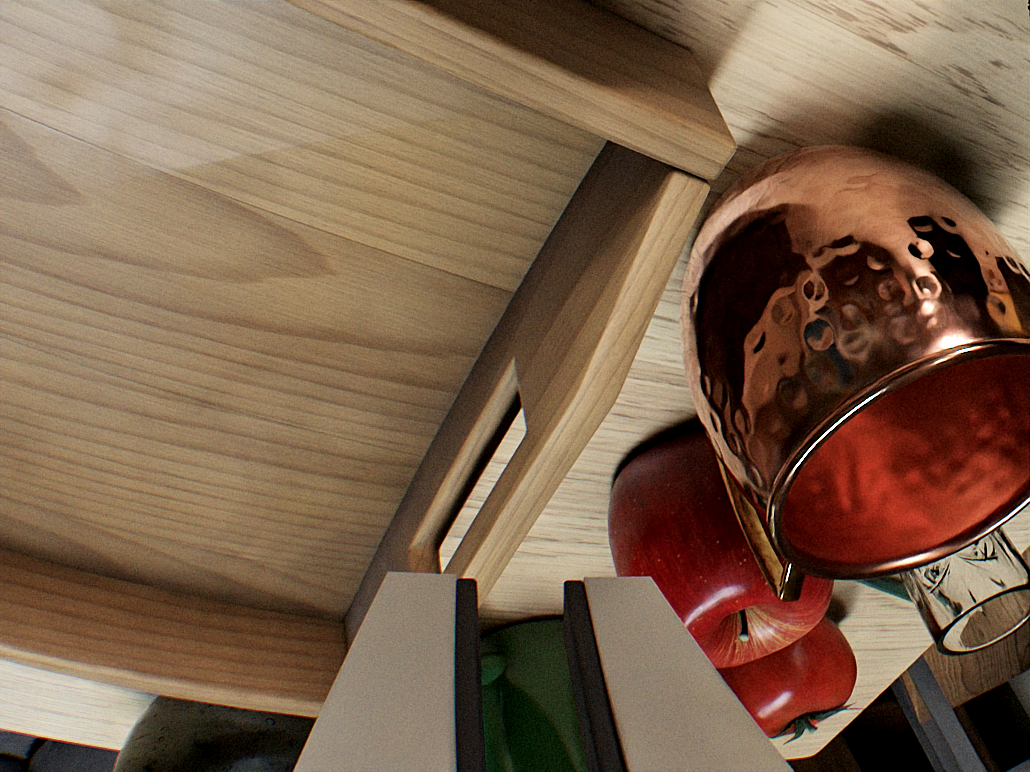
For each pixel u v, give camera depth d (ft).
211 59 0.539
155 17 0.501
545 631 1.073
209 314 0.634
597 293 0.670
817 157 0.808
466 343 0.781
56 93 0.481
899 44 0.863
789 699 1.199
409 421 0.795
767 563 0.838
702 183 0.668
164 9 0.503
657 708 0.211
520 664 1.024
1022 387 0.881
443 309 0.750
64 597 0.635
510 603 1.055
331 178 0.636
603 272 0.674
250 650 0.774
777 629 0.963
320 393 0.729
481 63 0.537
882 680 1.666
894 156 0.846
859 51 0.847
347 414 0.756
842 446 0.916
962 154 0.978
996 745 8.249
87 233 0.541
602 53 0.630
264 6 0.543
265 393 0.699
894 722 7.256
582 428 0.667
